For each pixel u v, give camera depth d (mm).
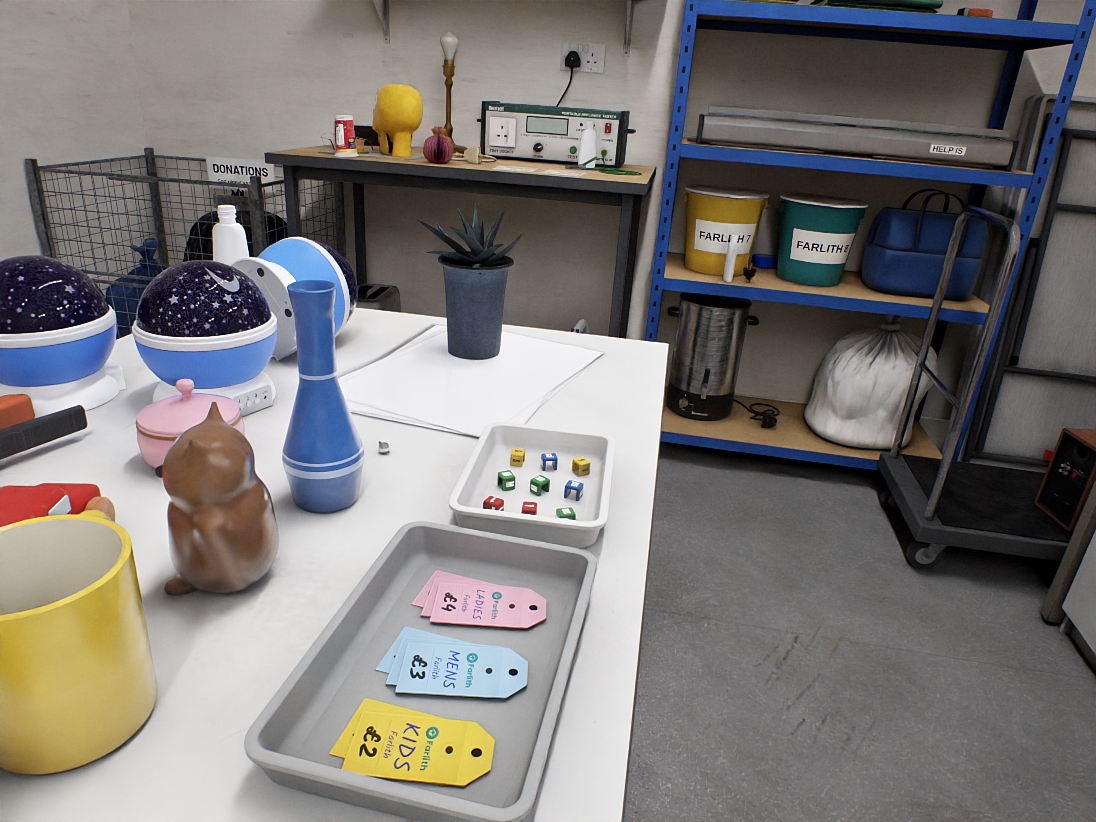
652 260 2587
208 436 425
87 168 2493
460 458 648
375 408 730
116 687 335
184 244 2896
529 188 2021
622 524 565
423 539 498
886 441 2305
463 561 495
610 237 2582
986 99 2206
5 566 350
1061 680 1574
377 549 514
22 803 317
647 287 2628
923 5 1818
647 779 1285
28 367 639
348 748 352
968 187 2310
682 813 1226
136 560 483
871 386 2225
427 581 478
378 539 525
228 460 421
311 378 516
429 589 469
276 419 696
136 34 2600
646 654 1579
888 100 2257
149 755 346
